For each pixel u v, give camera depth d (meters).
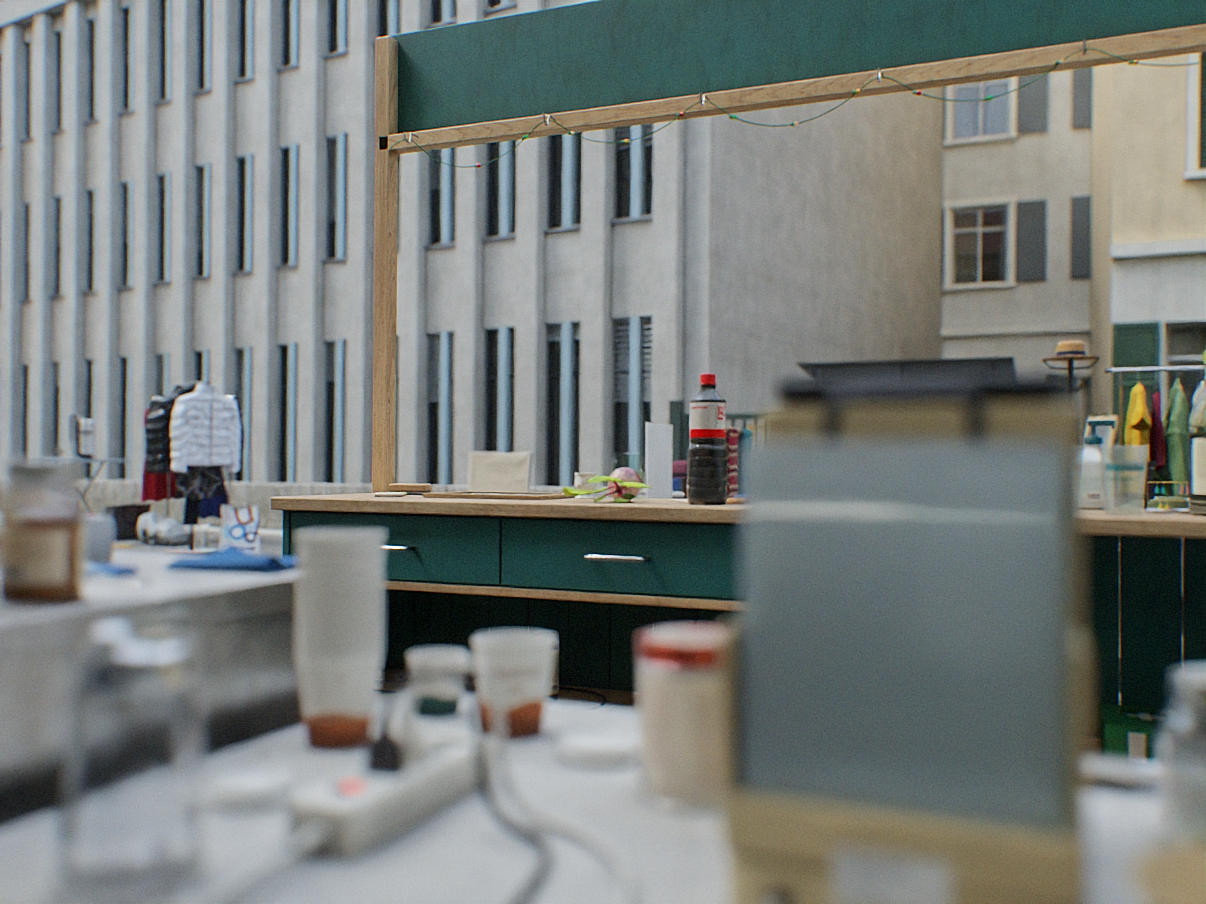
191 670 0.663
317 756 0.946
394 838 0.742
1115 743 1.888
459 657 1.092
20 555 0.895
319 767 0.913
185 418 9.063
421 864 0.695
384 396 2.783
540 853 0.715
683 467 6.117
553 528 2.186
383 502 2.322
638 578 2.112
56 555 0.905
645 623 2.520
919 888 0.562
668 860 0.705
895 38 2.337
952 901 0.556
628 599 2.121
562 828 0.749
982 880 0.551
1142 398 6.399
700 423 2.135
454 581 2.273
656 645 0.813
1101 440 2.081
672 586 2.085
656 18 2.552
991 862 0.549
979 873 0.551
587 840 0.729
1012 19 2.247
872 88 2.313
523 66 2.687
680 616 2.487
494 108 2.717
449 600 2.726
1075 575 0.614
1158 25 2.143
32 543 0.896
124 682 0.631
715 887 0.661
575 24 2.633
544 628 2.621
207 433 9.260
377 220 2.799
